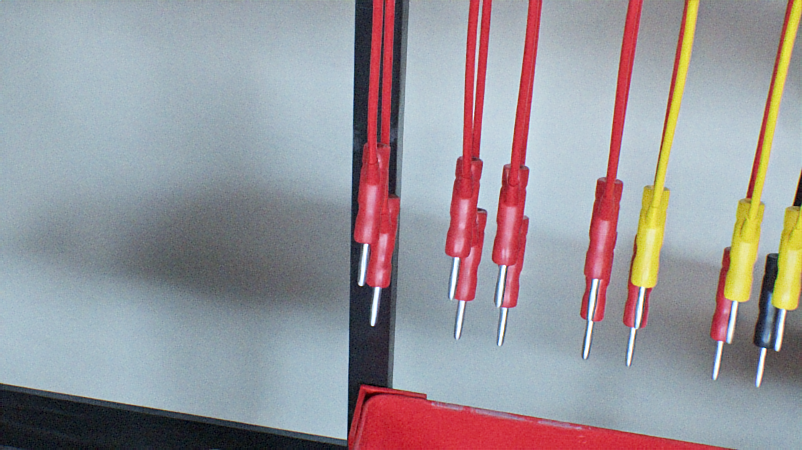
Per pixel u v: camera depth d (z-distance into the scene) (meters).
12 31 1.718
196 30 1.683
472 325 1.887
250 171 1.791
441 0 1.617
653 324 1.845
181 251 1.881
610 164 0.902
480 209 1.017
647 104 1.659
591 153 1.708
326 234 1.832
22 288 1.957
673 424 1.941
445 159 1.741
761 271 1.774
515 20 1.619
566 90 1.662
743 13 1.576
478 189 0.941
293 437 2.047
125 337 1.984
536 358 1.906
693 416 1.928
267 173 1.789
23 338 2.012
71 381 2.049
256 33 1.674
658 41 1.610
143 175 1.817
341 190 1.789
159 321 1.958
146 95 1.746
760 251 1.757
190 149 1.784
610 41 1.618
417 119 1.713
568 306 1.847
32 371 2.048
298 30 1.664
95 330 1.984
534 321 1.869
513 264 0.945
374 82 0.887
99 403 2.062
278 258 1.866
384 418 1.168
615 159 0.899
